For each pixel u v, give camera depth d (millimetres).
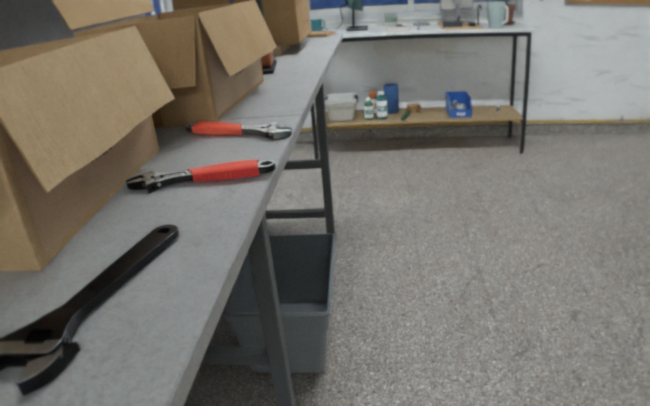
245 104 1009
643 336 1625
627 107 3469
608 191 2691
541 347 1649
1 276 461
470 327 1787
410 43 3437
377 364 1661
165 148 789
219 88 911
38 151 427
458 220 2531
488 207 2633
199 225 531
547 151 3317
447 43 3410
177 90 873
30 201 452
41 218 469
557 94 3490
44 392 315
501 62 3430
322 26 3439
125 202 604
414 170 3173
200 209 567
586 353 1592
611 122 3537
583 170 2983
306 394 1562
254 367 1636
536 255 2173
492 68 3458
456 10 3142
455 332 1771
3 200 430
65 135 472
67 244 514
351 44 3480
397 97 3438
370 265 2222
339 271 2199
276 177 664
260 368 1636
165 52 821
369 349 1733
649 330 1647
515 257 2176
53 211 491
